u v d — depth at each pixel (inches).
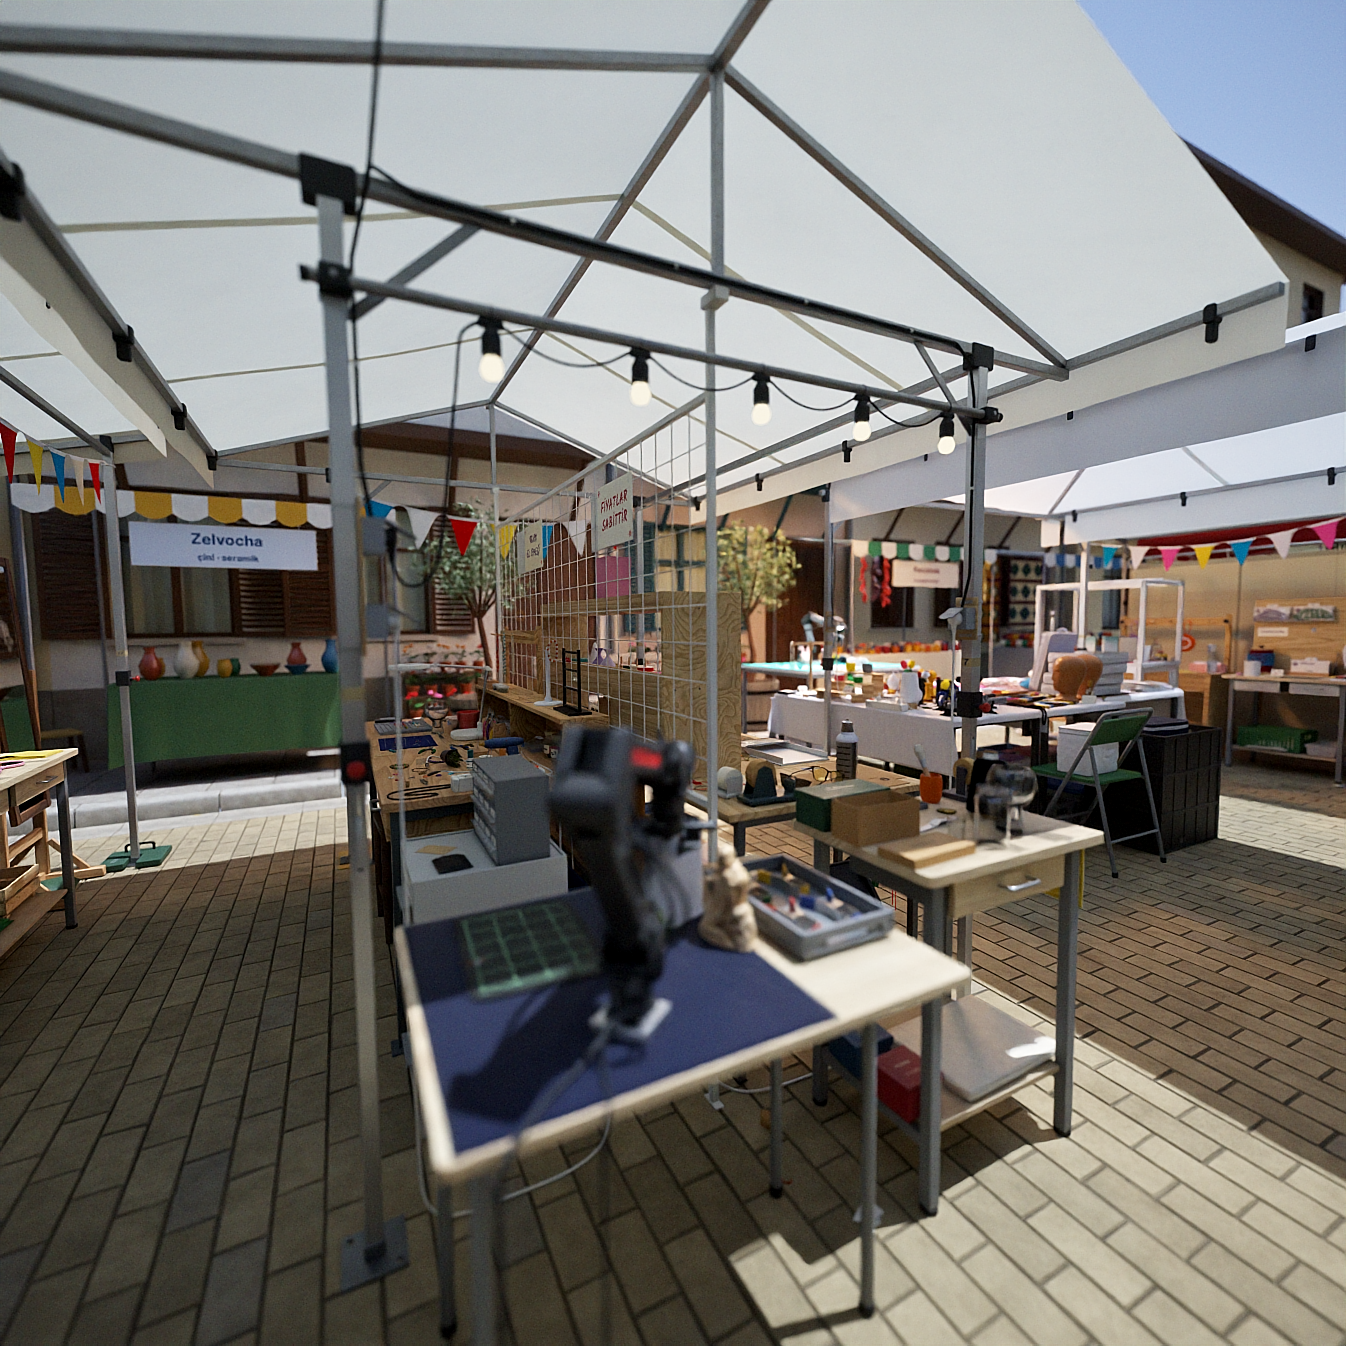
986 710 77.04
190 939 103.39
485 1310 31.42
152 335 76.34
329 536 250.97
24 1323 46.77
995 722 136.45
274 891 121.74
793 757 93.94
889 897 116.62
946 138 60.36
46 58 40.87
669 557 329.41
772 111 61.25
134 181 52.55
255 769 205.49
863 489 142.96
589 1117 28.74
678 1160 59.78
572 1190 56.85
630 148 68.60
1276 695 224.12
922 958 41.82
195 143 41.86
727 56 57.43
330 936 103.80
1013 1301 47.40
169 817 170.40
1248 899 114.80
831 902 48.07
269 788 181.17
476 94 54.35
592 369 119.76
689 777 40.18
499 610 147.28
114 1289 48.98
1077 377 83.47
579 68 53.42
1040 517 194.13
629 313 99.86
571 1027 34.92
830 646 159.95
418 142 57.62
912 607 397.41
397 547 271.04
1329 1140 62.12
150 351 79.86
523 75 53.96
